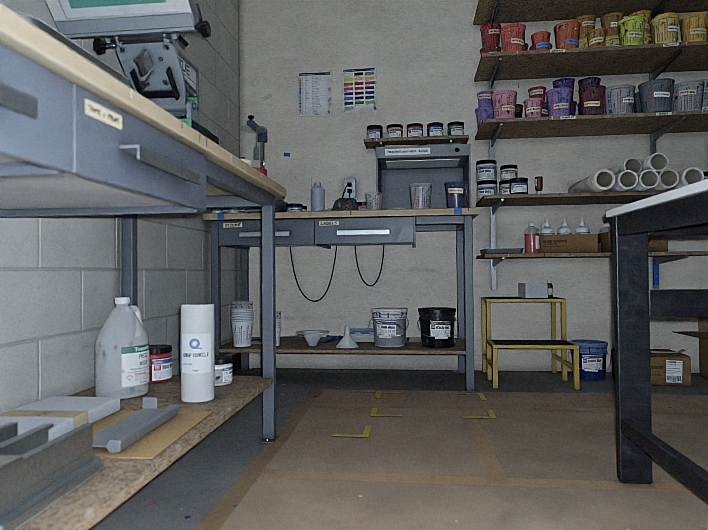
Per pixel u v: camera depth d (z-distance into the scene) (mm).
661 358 2754
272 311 1913
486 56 2850
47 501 864
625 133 3101
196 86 2712
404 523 1270
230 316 3192
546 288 2963
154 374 1830
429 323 2762
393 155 2889
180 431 1264
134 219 1994
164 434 1241
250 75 3405
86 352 1789
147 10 1494
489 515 1307
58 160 738
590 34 2823
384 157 2895
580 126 2936
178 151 1117
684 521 1267
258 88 3398
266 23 3399
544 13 3096
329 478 1550
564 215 3174
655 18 2785
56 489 890
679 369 2738
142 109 932
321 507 1360
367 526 1257
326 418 2187
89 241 1812
